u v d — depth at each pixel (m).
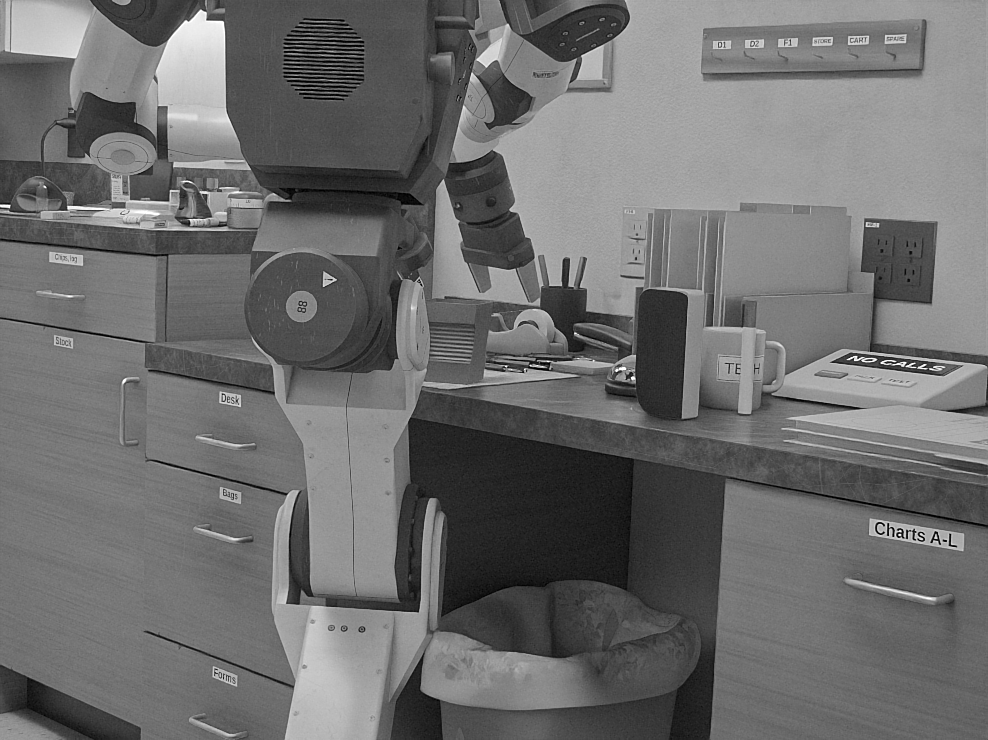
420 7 1.611
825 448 1.771
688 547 2.661
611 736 2.302
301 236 1.657
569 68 1.932
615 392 2.146
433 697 2.254
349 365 1.713
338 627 1.954
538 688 2.167
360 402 1.861
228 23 1.633
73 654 2.841
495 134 2.157
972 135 2.283
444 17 1.689
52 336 2.838
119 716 2.751
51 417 2.853
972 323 2.296
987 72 2.263
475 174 2.276
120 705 2.747
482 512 2.486
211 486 2.456
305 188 1.728
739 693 1.803
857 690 1.699
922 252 2.339
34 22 3.628
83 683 2.823
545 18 1.723
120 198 3.436
